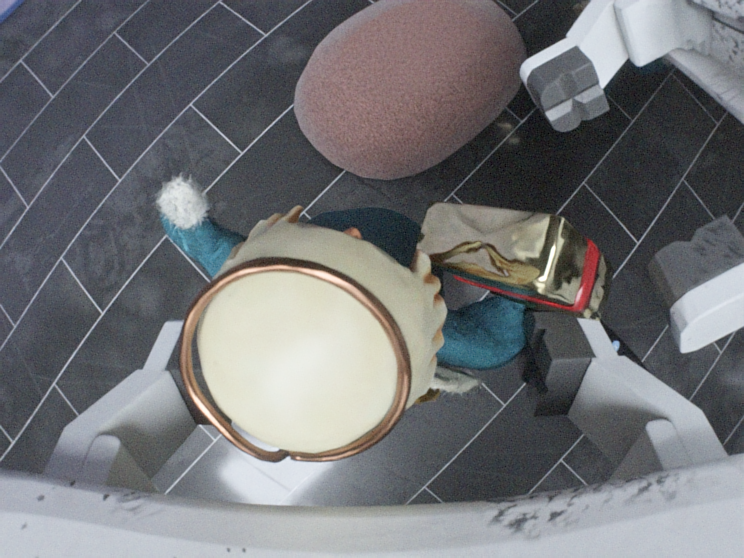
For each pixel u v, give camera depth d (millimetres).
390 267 52
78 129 387
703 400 382
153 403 76
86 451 61
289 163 387
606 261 75
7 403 374
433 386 82
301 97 317
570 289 65
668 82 396
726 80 86
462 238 70
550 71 98
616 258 387
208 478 375
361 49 297
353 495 376
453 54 294
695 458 56
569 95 100
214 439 377
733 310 58
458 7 299
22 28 392
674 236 389
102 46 392
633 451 65
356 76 294
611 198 389
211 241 86
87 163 386
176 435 83
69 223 383
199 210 77
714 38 86
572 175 390
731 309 58
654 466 58
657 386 69
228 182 386
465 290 384
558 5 398
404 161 314
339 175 387
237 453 376
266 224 61
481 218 68
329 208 386
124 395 72
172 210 76
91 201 384
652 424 62
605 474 379
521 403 381
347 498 376
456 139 317
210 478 375
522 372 96
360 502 376
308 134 328
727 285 56
